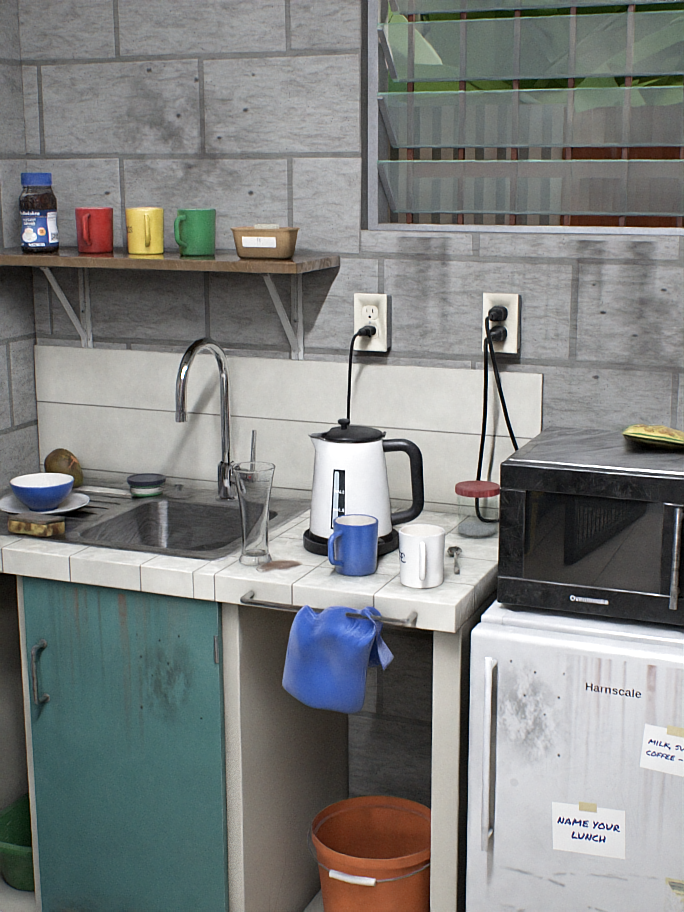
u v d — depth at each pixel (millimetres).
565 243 2559
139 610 2440
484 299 2594
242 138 2767
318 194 2729
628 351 2554
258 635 2474
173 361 2919
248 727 2466
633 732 2124
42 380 3060
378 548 2445
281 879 2669
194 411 2925
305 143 2718
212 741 2438
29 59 2921
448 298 2670
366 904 2541
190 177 2831
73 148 2923
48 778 2603
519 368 2642
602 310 2557
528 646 2162
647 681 2098
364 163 2706
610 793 2160
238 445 2901
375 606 2238
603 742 2147
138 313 2947
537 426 2637
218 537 2824
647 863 2161
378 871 2514
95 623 2484
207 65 2764
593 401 2600
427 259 2667
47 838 2636
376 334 2693
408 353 2727
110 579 2432
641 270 2514
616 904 2196
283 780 2638
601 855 2187
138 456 3004
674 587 2102
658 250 2496
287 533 2603
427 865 2533
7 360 2976
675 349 2520
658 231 2530
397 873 2521
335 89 2670
